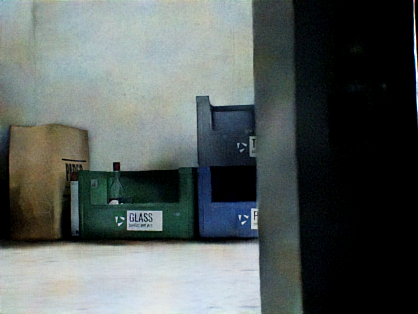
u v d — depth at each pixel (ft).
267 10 1.729
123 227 8.156
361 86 2.569
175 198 9.187
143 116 9.683
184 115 9.563
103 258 6.042
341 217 2.116
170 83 9.623
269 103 1.720
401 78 3.623
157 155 9.621
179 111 9.580
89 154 9.829
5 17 9.170
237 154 7.906
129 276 4.791
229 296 3.837
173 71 9.620
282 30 1.710
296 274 1.675
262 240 1.717
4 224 8.837
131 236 8.132
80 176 8.296
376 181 2.721
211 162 7.964
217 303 3.620
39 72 10.038
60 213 8.487
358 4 2.579
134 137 9.701
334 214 2.031
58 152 8.497
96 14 9.890
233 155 7.916
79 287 4.320
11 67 9.299
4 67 9.096
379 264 2.709
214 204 7.932
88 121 9.852
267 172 1.717
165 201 9.214
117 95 9.774
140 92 9.706
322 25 1.982
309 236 1.760
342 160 2.161
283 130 1.701
